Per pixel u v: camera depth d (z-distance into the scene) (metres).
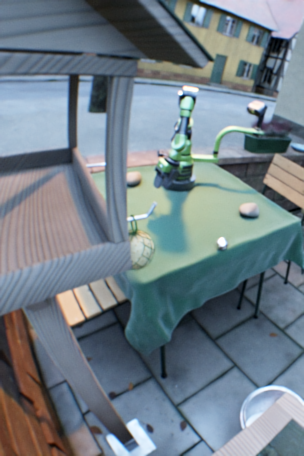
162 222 0.946
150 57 0.207
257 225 1.157
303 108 7.131
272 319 1.666
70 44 0.112
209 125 5.600
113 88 0.154
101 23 0.119
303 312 1.808
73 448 0.630
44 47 0.100
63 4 0.093
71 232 0.246
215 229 1.028
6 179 0.263
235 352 1.368
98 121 3.866
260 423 0.376
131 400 0.921
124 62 0.148
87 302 0.815
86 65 0.127
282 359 1.429
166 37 0.140
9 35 0.079
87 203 0.300
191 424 0.947
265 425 0.376
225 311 1.592
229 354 1.343
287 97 7.344
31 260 0.191
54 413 0.698
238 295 1.746
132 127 4.052
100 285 0.903
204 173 1.449
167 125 4.715
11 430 0.344
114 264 0.235
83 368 0.403
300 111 7.214
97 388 0.460
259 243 1.075
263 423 0.378
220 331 1.452
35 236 0.216
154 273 0.724
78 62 0.122
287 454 0.471
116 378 0.972
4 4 0.068
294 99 7.224
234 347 1.393
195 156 1.236
